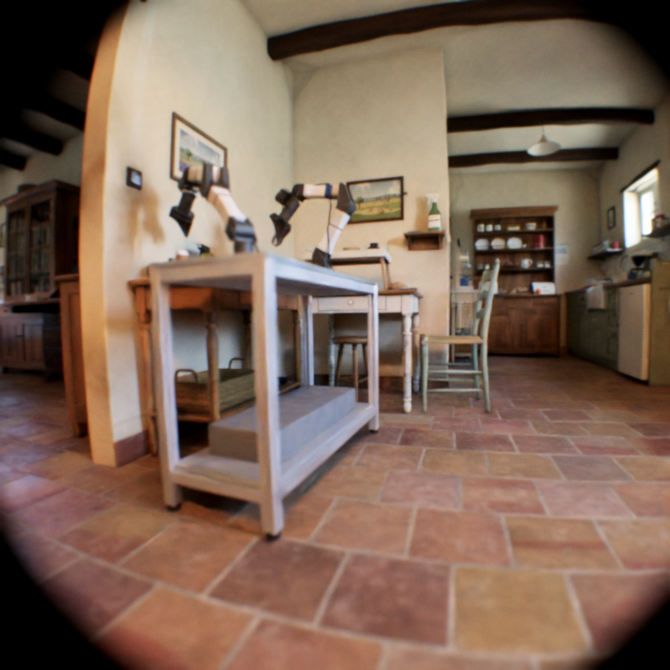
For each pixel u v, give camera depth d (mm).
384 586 751
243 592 726
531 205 5056
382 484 1253
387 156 2739
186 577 762
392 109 2705
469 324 3865
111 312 1346
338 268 2894
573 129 3762
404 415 2110
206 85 1837
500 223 5156
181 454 1519
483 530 951
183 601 684
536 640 573
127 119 1359
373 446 1619
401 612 673
